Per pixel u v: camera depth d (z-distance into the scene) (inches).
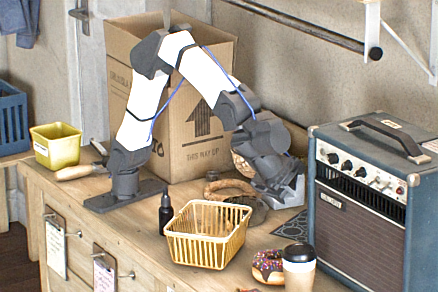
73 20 162.41
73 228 117.34
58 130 122.57
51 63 172.47
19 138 175.12
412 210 87.03
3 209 189.71
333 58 116.08
